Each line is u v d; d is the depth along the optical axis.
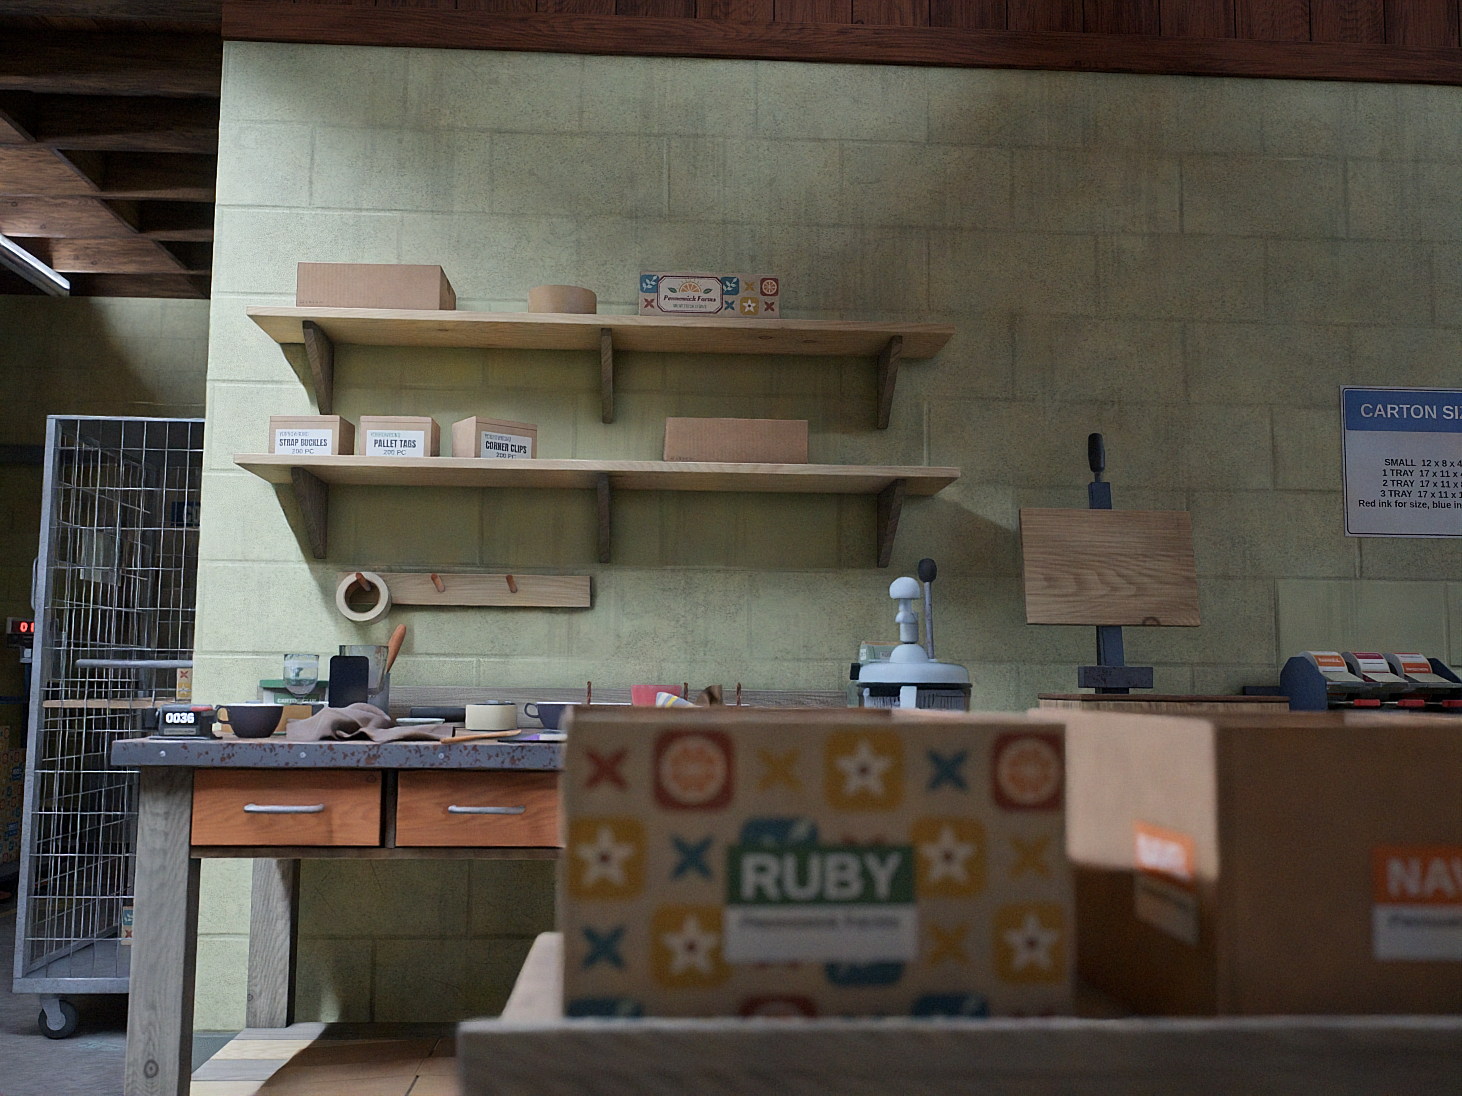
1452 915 0.751
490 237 3.069
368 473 2.828
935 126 3.154
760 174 3.119
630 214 3.092
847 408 3.076
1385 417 3.143
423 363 3.031
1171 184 3.173
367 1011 2.889
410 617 2.975
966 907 0.738
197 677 2.937
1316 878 0.753
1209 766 0.762
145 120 5.922
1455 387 3.163
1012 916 0.740
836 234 3.115
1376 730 0.761
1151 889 0.854
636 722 0.728
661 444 3.044
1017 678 3.038
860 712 1.162
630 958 0.716
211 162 6.545
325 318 2.805
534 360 3.046
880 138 3.144
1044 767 0.750
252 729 2.261
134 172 6.519
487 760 2.153
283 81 3.077
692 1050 0.676
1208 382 3.131
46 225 7.077
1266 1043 0.692
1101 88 3.186
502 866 2.934
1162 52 3.180
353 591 2.950
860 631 3.028
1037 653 3.046
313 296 2.808
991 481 3.079
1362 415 3.141
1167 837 0.826
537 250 3.072
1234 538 3.098
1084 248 3.145
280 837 2.155
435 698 2.928
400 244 3.055
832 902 0.729
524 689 2.940
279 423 2.829
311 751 2.139
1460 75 3.217
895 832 0.738
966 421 3.089
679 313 2.848
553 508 3.016
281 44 3.085
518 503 3.012
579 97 3.112
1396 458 3.135
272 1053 2.575
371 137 3.076
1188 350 3.135
